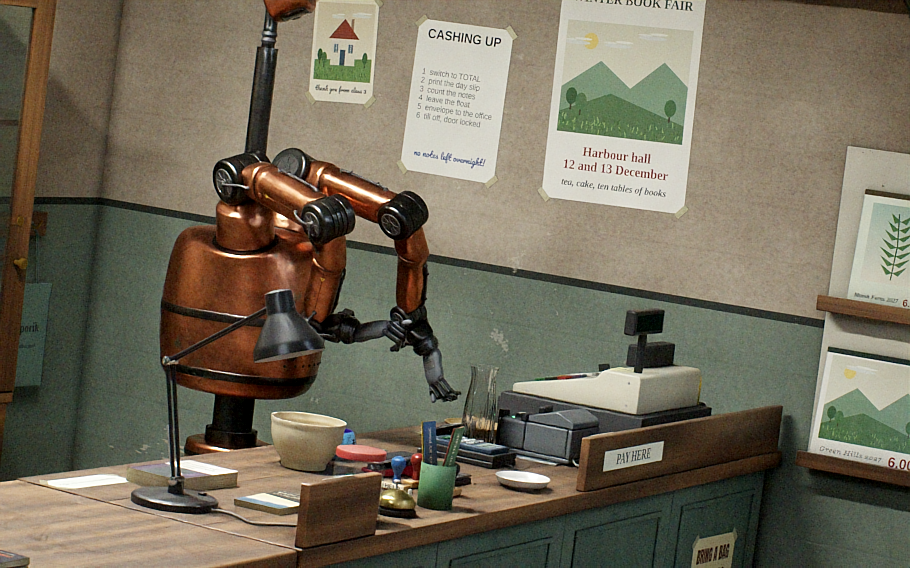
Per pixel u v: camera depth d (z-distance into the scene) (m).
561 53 6.949
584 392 6.267
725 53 6.726
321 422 5.597
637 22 6.845
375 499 4.874
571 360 6.921
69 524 4.615
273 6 6.099
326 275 5.820
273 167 5.923
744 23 6.703
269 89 6.162
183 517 4.817
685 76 6.777
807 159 6.615
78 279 7.617
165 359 4.930
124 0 7.635
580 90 6.920
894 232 6.465
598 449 5.688
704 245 6.745
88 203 7.613
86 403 7.679
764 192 6.669
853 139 6.557
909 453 6.416
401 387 7.166
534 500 5.478
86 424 7.678
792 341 6.626
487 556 5.343
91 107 7.567
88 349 7.678
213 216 7.470
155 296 7.563
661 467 5.992
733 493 6.453
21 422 7.459
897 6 6.507
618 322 6.858
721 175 6.726
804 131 6.620
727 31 6.725
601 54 6.893
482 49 7.062
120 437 7.617
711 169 6.740
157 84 7.572
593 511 5.767
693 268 6.759
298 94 7.340
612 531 5.868
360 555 4.844
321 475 5.459
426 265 6.224
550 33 6.966
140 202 7.594
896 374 6.463
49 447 7.590
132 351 7.600
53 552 4.364
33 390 7.491
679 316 6.775
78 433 7.692
